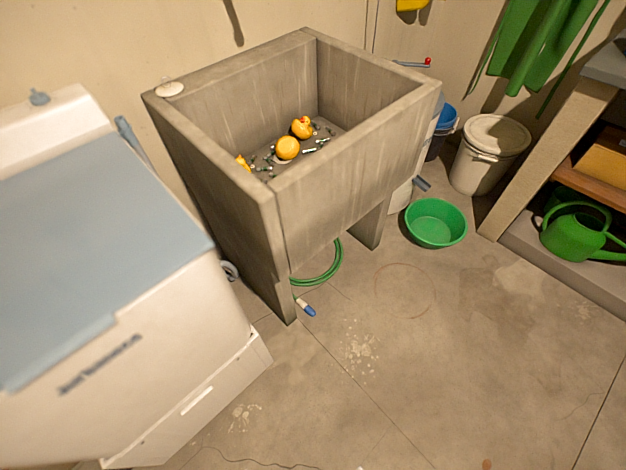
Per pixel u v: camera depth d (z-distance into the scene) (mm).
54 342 416
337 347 1238
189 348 664
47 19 630
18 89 662
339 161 682
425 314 1308
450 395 1123
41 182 609
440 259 1467
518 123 1525
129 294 456
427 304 1334
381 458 1019
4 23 594
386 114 729
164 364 631
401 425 1073
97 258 496
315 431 1071
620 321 1263
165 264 485
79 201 574
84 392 505
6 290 466
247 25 924
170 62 837
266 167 1040
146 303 478
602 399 1100
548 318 1280
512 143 1446
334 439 1055
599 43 1213
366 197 907
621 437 1032
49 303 451
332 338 1260
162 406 747
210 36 869
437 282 1395
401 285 1392
